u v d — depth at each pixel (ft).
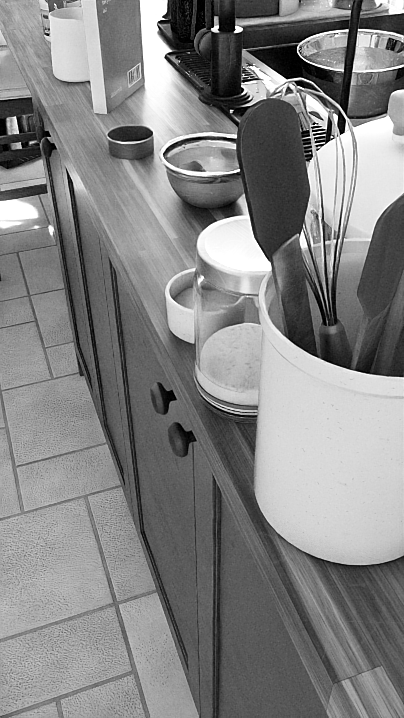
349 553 1.426
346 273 1.475
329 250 1.440
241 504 1.613
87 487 5.477
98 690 4.234
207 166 2.891
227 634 2.607
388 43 4.847
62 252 5.406
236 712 2.801
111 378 4.096
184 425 2.357
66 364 6.664
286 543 1.513
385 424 1.173
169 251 2.484
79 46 3.838
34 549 5.035
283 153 0.969
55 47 3.875
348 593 1.416
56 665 4.361
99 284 3.644
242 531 1.662
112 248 2.561
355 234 1.652
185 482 2.580
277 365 1.251
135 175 2.983
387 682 1.274
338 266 1.347
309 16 4.938
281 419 1.309
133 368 3.345
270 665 2.075
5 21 5.063
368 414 1.164
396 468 1.248
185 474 2.544
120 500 5.370
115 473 5.584
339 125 2.589
